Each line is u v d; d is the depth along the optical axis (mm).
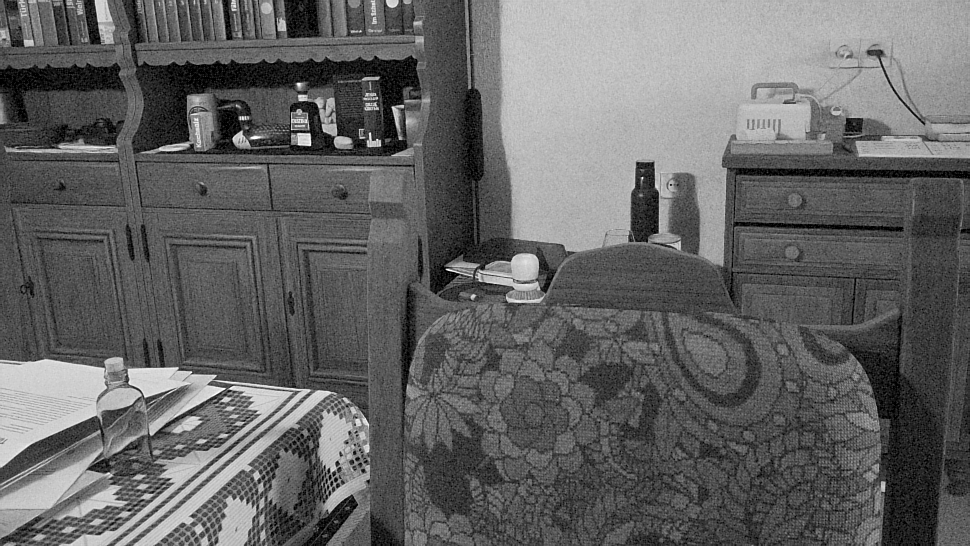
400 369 825
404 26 2292
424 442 767
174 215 2558
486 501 749
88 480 773
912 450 703
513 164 2619
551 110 2543
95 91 2963
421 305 821
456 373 746
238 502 761
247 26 2421
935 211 680
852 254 2047
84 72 2956
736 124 2232
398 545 850
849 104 2311
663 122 2461
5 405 873
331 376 2532
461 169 2571
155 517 720
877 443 684
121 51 2522
